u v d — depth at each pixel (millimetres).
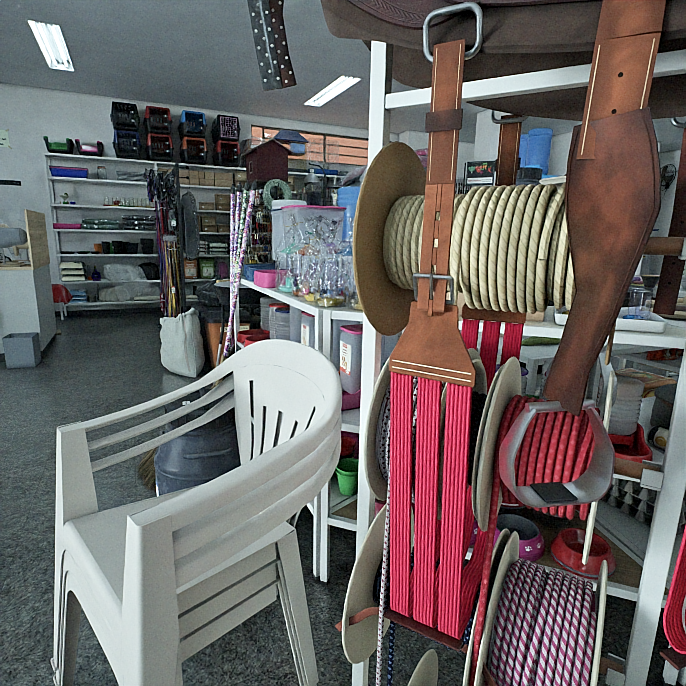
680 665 431
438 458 597
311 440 904
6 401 3227
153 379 3781
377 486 723
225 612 933
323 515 1528
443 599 651
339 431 980
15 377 3760
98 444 1067
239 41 4363
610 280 422
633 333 1118
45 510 1975
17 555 1697
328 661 1298
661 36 404
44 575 1601
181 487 1514
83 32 4237
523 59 687
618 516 1565
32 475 2256
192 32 4190
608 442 490
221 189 6892
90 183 6305
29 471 2293
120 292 6389
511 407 654
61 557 1047
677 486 584
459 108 494
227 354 2400
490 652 673
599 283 441
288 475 887
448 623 659
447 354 557
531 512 1578
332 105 6415
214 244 6804
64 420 2922
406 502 642
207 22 3987
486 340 838
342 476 1630
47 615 1434
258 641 1358
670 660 436
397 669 1278
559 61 669
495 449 647
